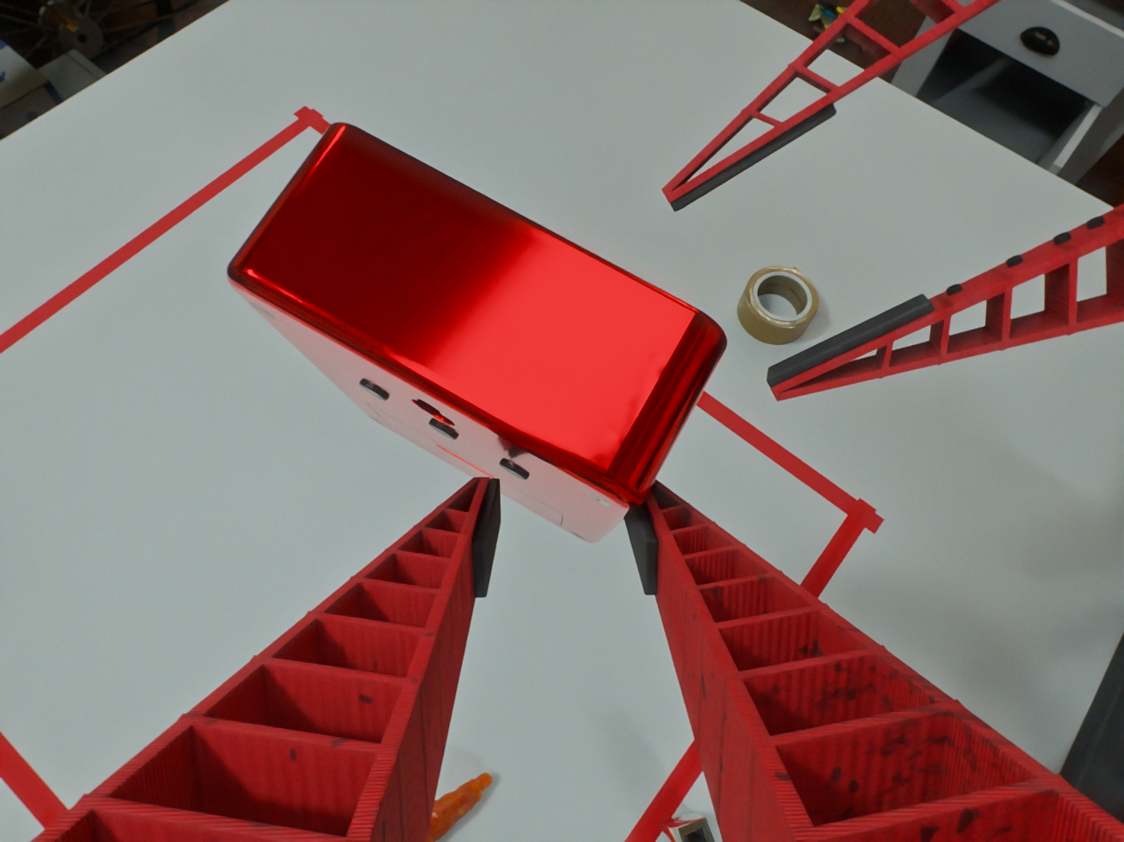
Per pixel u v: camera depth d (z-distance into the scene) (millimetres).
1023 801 51
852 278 580
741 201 608
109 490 478
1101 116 1359
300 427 503
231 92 630
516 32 679
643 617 461
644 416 104
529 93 647
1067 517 504
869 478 509
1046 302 133
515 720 432
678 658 91
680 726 436
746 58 680
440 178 111
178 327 531
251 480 486
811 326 559
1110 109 1341
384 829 52
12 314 529
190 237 565
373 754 56
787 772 58
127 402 505
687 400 107
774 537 487
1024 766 54
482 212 110
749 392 532
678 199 136
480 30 678
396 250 109
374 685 67
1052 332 123
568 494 124
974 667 458
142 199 578
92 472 483
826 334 557
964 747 60
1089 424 535
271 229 109
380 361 106
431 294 107
